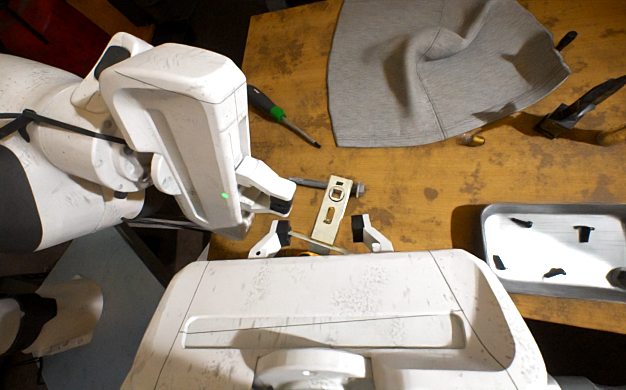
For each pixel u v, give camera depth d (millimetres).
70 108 164
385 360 94
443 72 367
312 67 446
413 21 393
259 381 102
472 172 327
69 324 530
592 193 284
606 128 295
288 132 427
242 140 174
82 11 1578
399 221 339
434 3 395
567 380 94
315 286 128
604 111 300
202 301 131
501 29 357
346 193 190
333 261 140
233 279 140
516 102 327
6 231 181
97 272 617
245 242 400
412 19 394
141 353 113
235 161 177
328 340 108
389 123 372
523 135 320
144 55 125
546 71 308
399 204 344
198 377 101
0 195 172
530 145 314
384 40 388
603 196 281
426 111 356
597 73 312
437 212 327
